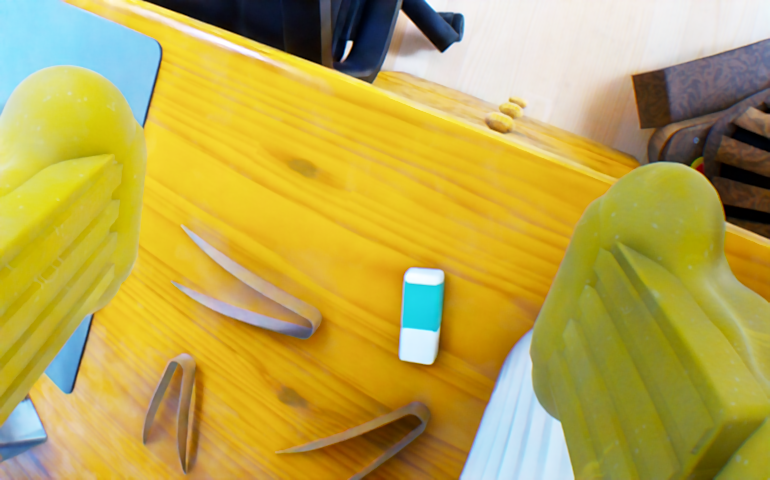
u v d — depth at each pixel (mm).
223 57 375
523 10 817
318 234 314
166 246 398
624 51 684
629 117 669
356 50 537
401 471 248
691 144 474
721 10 560
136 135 68
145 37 423
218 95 375
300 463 297
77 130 62
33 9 529
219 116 374
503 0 844
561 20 767
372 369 276
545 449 114
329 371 296
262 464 317
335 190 310
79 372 460
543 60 787
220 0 581
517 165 237
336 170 311
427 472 237
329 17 400
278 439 312
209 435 352
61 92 64
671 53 623
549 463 106
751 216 370
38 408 504
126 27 441
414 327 253
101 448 434
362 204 297
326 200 313
